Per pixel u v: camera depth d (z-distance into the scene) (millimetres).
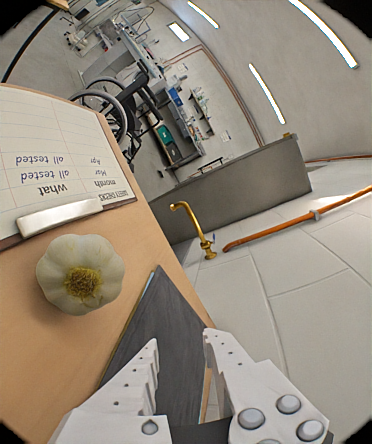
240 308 293
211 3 843
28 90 67
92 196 119
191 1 1032
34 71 642
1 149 51
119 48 1124
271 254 411
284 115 1714
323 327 160
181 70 2781
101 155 145
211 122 3168
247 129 3034
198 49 2453
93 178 126
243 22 880
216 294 373
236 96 2794
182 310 181
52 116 92
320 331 158
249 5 527
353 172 587
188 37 2343
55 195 86
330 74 588
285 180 698
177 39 2395
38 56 628
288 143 628
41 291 62
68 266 60
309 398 85
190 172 3726
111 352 83
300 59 753
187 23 2010
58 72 950
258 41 1019
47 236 77
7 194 55
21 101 61
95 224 117
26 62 513
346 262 228
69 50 1114
